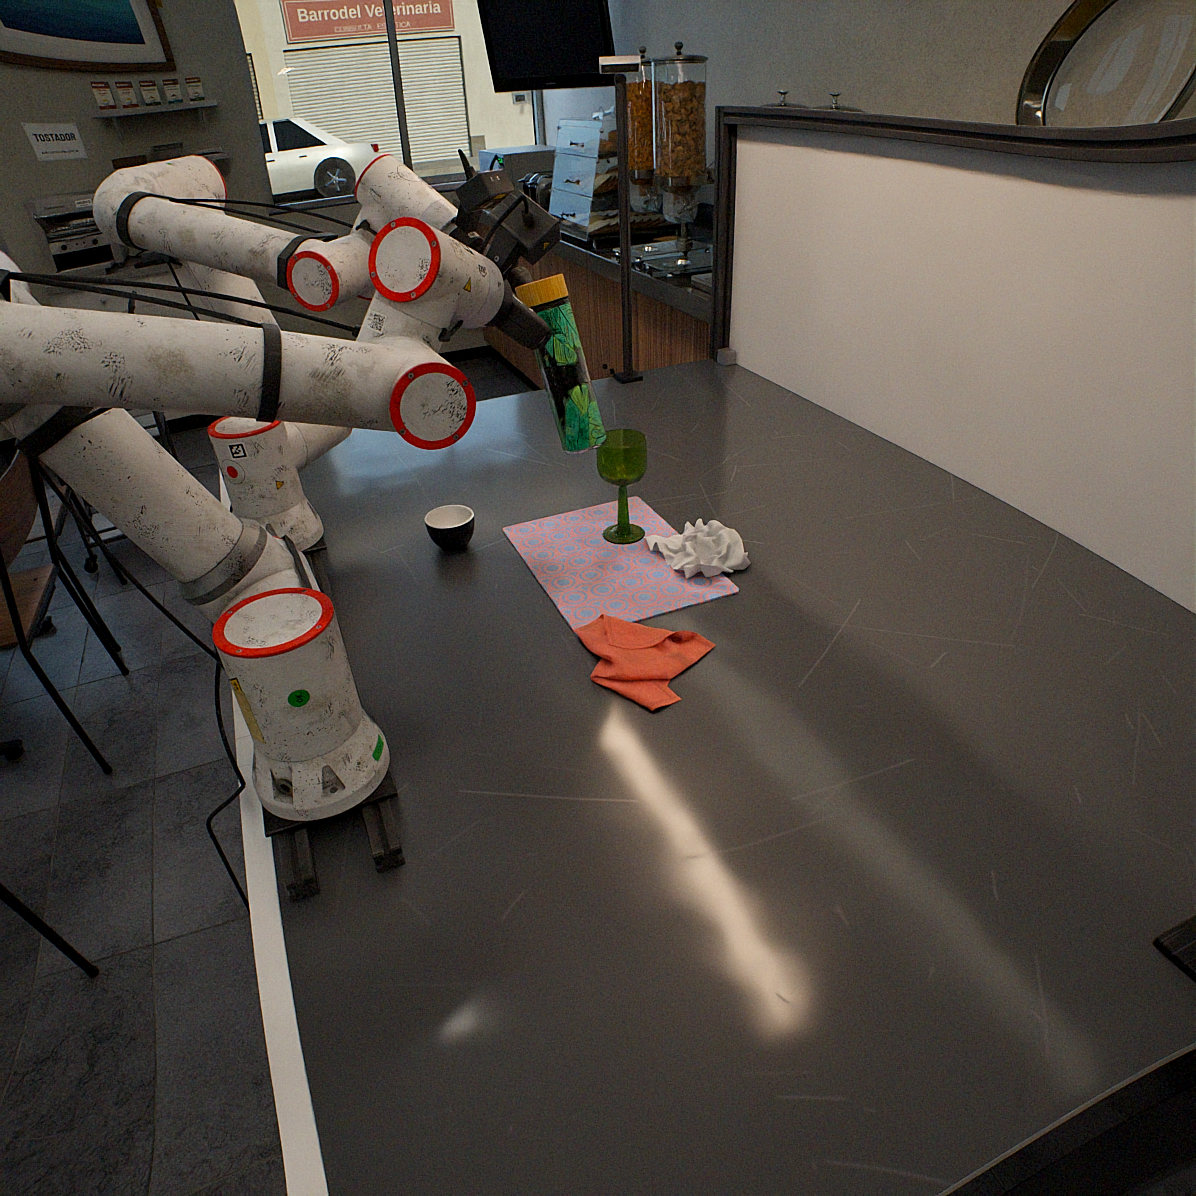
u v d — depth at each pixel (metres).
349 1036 0.678
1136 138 0.983
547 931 0.759
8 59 3.464
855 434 1.708
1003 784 0.878
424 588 1.280
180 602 2.822
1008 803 0.854
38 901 1.759
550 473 1.622
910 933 0.734
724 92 2.892
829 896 0.774
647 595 1.224
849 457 1.613
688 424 1.803
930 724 0.965
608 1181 0.571
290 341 0.651
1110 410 1.170
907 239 1.467
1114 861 0.776
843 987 0.694
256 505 1.272
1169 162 0.958
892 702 1.001
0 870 1.836
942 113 2.016
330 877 0.823
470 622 1.194
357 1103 0.628
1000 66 1.815
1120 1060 0.615
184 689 2.408
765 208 1.846
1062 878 0.767
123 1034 1.489
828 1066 0.635
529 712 1.019
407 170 1.052
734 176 1.913
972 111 1.926
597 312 3.243
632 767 0.930
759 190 1.847
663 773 0.920
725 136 1.852
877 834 0.833
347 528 1.465
